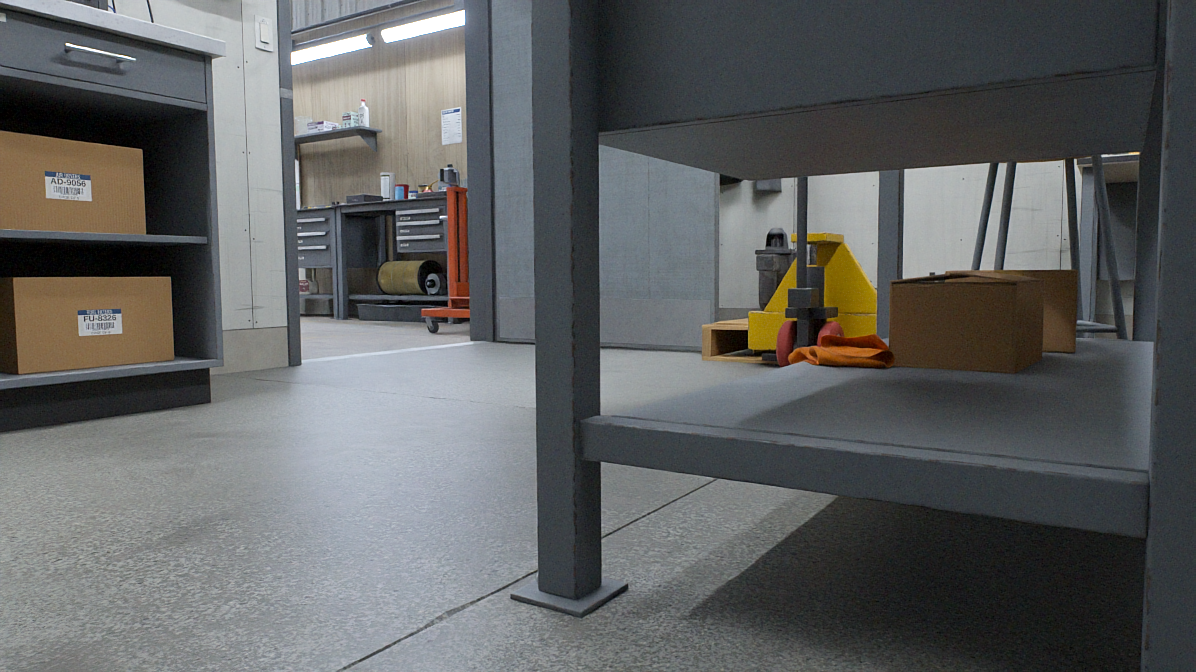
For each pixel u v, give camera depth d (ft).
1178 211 1.738
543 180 2.648
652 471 4.527
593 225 2.698
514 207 12.948
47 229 6.138
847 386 3.413
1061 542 3.289
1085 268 9.515
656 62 2.595
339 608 2.683
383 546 3.298
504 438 5.478
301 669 2.267
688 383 8.194
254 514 3.757
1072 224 6.922
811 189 13.630
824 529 3.478
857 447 2.211
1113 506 1.858
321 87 24.123
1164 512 1.784
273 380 8.665
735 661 2.296
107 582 2.927
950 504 2.050
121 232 6.609
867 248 13.188
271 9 9.692
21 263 7.320
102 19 6.050
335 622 2.574
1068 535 3.376
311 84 24.379
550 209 2.640
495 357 10.960
